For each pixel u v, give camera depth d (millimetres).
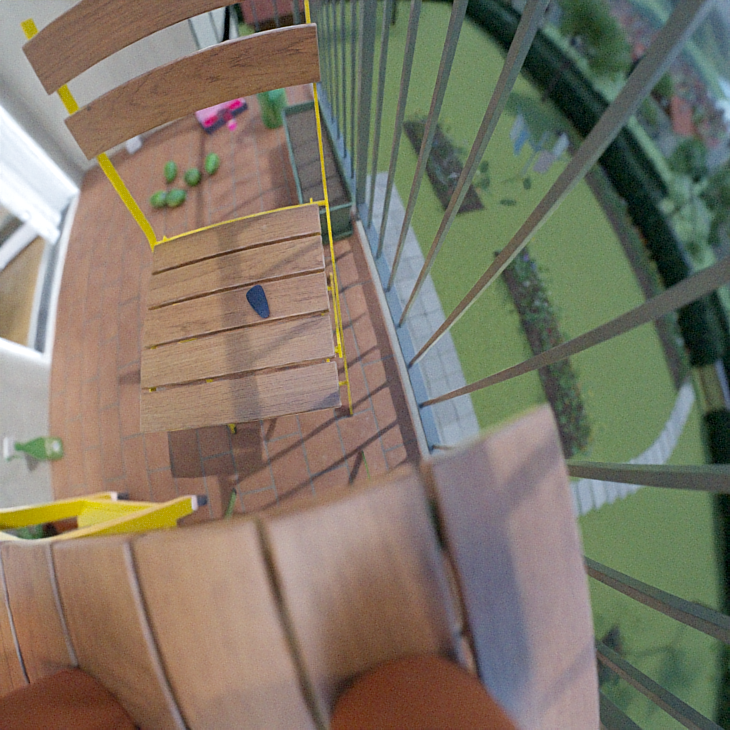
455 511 98
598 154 133
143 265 943
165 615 83
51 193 949
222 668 78
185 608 85
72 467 723
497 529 96
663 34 58
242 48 247
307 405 373
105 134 266
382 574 92
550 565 90
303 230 446
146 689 70
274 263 429
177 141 1140
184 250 439
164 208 1018
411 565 93
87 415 780
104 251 968
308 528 97
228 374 384
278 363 388
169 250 439
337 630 85
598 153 132
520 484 100
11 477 528
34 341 851
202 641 81
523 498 99
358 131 659
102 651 72
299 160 912
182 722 68
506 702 72
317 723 74
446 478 102
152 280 424
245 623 85
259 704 74
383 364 847
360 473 764
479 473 102
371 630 85
